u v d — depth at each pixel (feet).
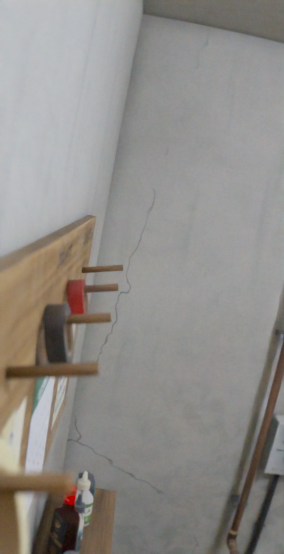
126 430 5.099
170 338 4.930
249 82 4.512
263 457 5.056
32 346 1.525
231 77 4.506
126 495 5.231
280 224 4.734
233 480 5.191
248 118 4.570
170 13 4.269
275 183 4.669
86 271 2.736
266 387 5.009
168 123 4.587
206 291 4.849
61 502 3.717
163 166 4.655
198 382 5.004
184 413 5.062
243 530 5.303
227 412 5.057
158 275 4.827
